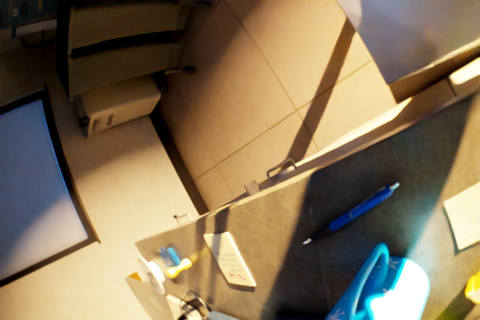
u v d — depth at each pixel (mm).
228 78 1553
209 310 614
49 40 1801
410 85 856
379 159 206
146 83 1913
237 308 495
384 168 205
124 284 1607
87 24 998
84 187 1692
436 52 168
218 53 1536
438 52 167
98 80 1283
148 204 1945
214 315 547
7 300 991
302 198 283
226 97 1621
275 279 367
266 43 1279
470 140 138
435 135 162
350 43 978
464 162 146
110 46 1265
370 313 163
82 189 1678
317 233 272
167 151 2190
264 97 1419
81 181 1692
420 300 170
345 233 255
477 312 141
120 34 1198
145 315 1592
